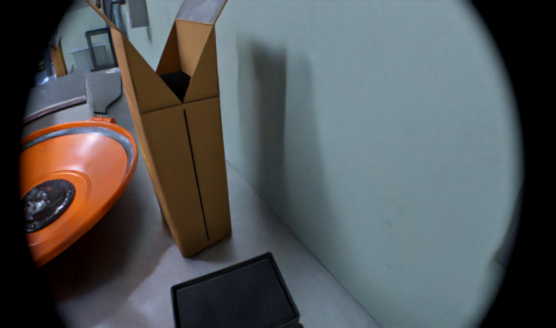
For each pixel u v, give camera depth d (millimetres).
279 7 187
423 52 112
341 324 204
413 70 119
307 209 248
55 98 402
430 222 138
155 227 281
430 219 137
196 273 238
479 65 91
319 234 244
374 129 153
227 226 269
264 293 211
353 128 167
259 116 270
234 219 299
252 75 255
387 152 150
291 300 206
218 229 261
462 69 99
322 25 159
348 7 138
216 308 198
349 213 197
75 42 1818
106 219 285
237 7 237
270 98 241
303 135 215
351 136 170
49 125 387
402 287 171
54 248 178
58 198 281
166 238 270
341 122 174
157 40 582
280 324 196
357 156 171
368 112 152
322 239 242
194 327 184
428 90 116
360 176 175
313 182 225
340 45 153
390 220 164
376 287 195
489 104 93
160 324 194
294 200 264
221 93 340
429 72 113
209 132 193
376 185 165
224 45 287
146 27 660
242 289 213
